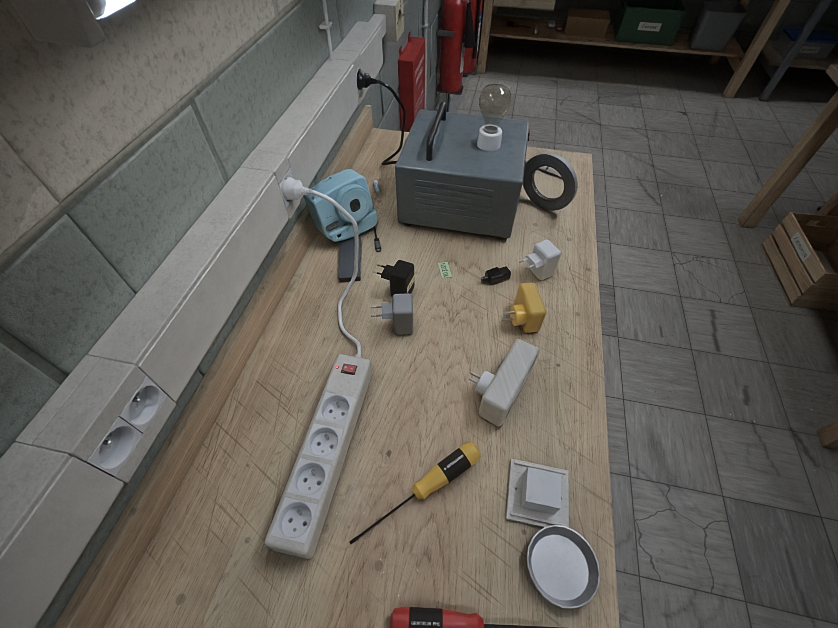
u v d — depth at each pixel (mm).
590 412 654
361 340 731
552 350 722
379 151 1084
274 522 518
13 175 336
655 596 1266
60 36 191
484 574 523
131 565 516
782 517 1403
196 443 602
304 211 846
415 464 603
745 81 3304
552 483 554
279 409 652
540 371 697
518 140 846
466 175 776
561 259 855
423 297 791
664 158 2662
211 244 521
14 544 331
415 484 564
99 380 407
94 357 422
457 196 815
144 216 468
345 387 630
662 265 2097
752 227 2262
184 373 493
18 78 329
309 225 852
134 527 509
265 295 724
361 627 490
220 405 645
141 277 478
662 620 1232
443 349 721
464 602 506
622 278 2041
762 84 3274
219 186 586
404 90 1415
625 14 3078
